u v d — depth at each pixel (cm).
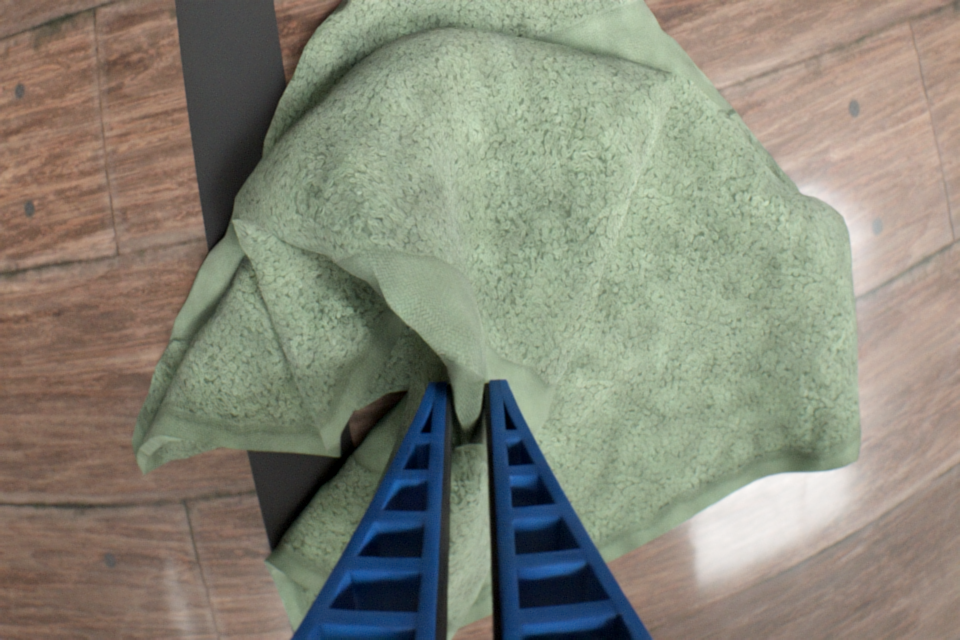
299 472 20.4
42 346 21.4
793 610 18.5
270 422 18.7
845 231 19.1
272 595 19.5
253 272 19.7
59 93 23.3
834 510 19.2
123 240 22.1
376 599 9.7
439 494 11.4
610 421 19.6
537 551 10.7
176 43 23.5
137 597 19.4
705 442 19.6
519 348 18.2
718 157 19.4
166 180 22.5
